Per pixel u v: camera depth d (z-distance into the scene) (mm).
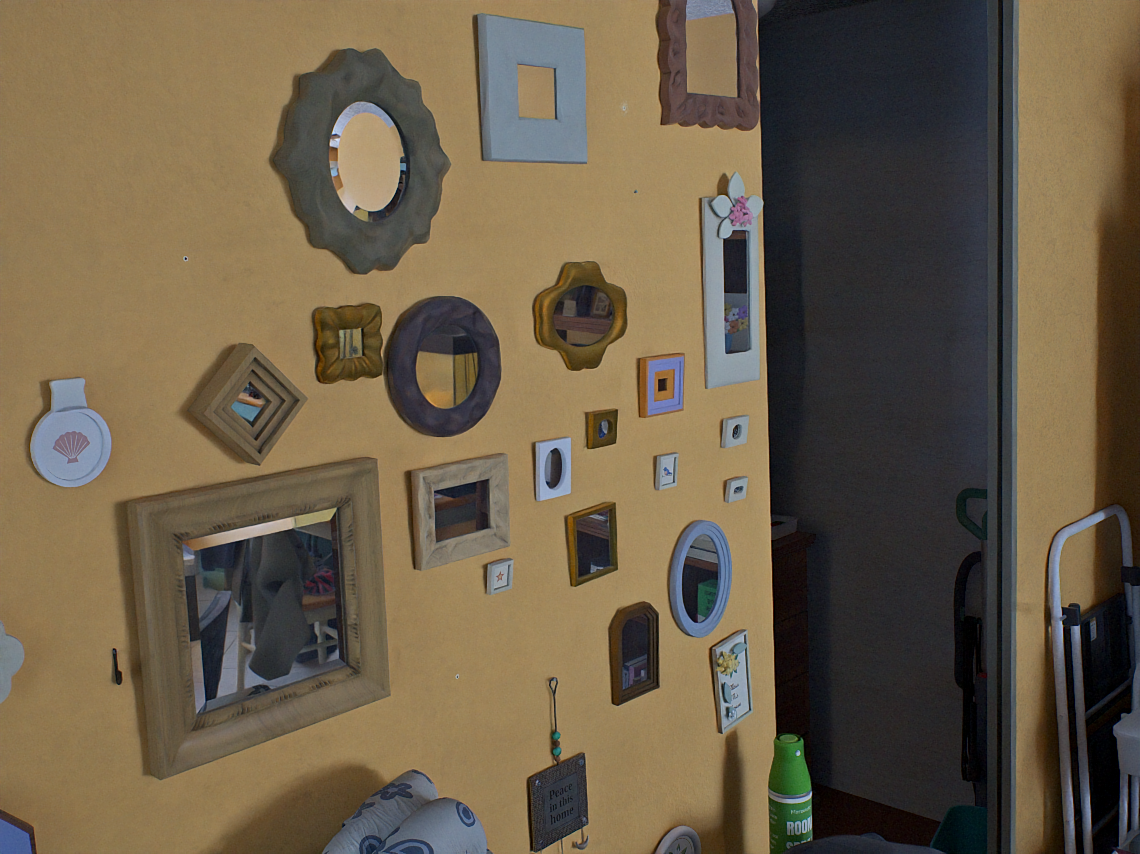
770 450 3976
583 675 1492
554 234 1407
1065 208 2550
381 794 1143
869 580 3778
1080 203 2607
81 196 1001
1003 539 2452
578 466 1461
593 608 1497
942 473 3555
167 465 1072
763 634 1774
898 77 3485
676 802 1646
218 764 1128
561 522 1446
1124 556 2897
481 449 1345
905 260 3546
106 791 1050
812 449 3861
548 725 1451
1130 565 2893
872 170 3582
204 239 1084
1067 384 2617
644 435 1548
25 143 966
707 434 1645
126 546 1049
